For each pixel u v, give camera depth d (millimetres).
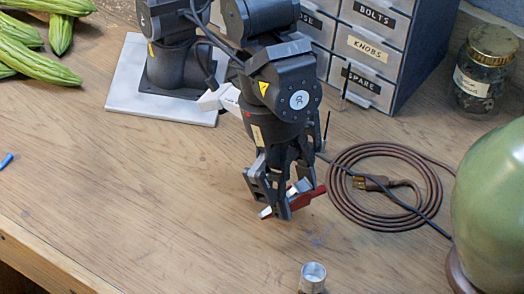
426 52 1708
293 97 1362
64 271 1566
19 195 1641
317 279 1523
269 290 1541
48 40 1831
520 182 1351
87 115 1733
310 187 1537
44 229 1604
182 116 1719
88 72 1788
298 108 1372
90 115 1733
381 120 1725
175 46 1685
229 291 1540
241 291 1540
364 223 1601
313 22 1707
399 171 1665
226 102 1497
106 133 1711
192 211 1622
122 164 1675
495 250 1398
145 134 1710
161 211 1622
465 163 1424
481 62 1654
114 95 1745
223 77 1767
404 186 1648
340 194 1633
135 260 1571
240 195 1639
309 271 1522
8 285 1961
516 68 1743
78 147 1695
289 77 1348
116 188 1648
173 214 1619
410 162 1670
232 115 1732
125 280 1552
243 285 1546
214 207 1626
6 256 1747
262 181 1464
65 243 1589
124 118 1729
